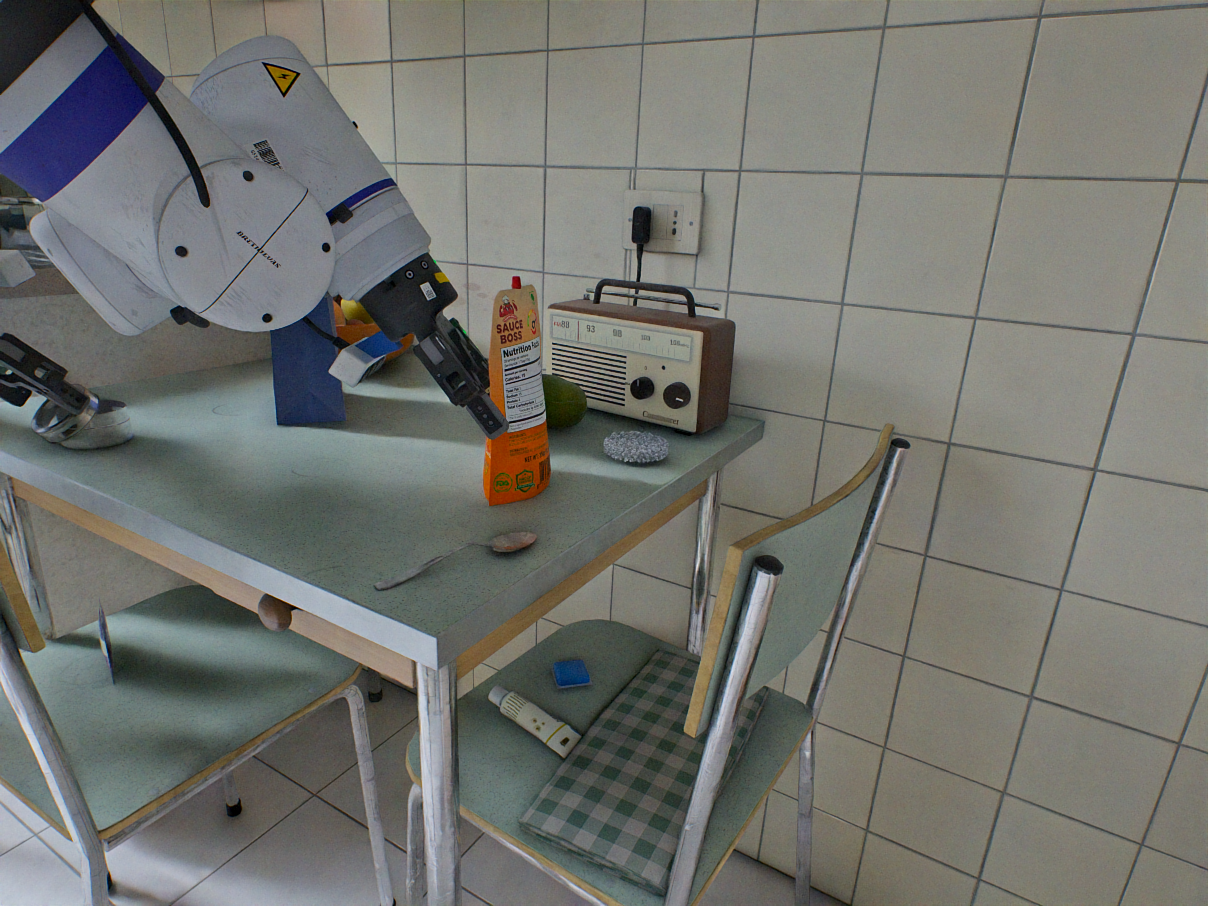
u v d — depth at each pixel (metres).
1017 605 0.898
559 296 1.122
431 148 1.174
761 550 0.486
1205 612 0.800
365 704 1.535
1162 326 0.755
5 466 0.753
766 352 0.978
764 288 0.957
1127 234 0.750
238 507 0.645
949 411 0.880
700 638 1.073
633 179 1.011
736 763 0.786
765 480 1.026
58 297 1.011
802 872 0.948
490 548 0.578
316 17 1.225
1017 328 0.822
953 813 1.012
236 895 1.107
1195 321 0.740
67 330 1.028
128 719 0.814
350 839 1.213
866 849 1.098
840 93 0.851
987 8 0.761
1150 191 0.732
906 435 0.914
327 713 1.503
